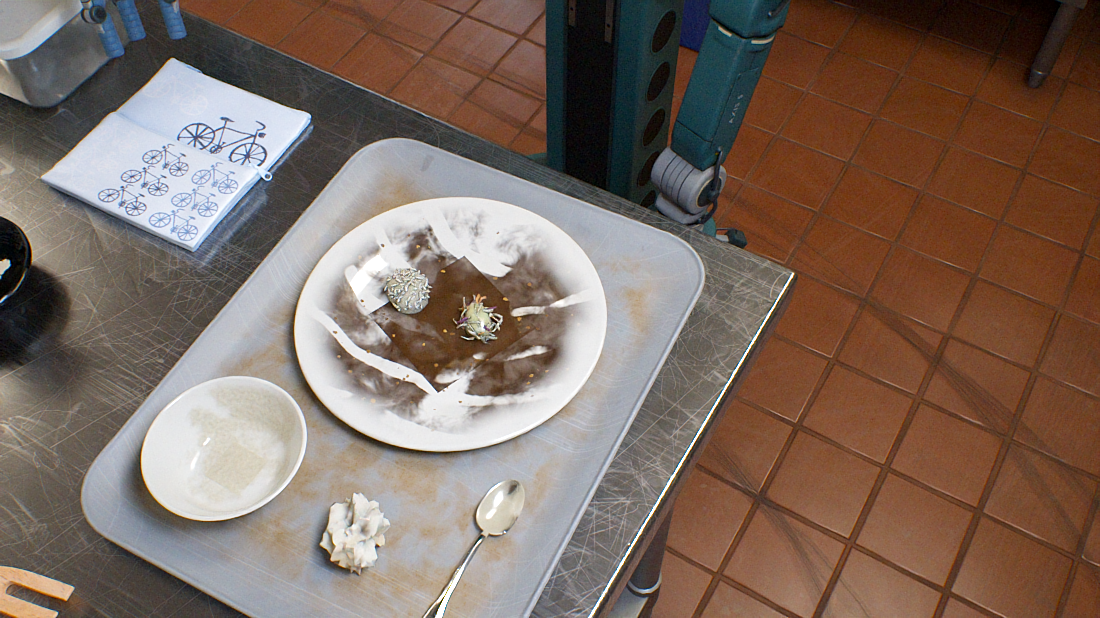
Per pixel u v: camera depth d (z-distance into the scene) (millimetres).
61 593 757
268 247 960
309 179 1009
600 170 1630
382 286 918
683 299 898
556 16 1458
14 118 1067
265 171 1005
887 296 2033
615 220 948
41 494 819
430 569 773
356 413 830
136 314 919
